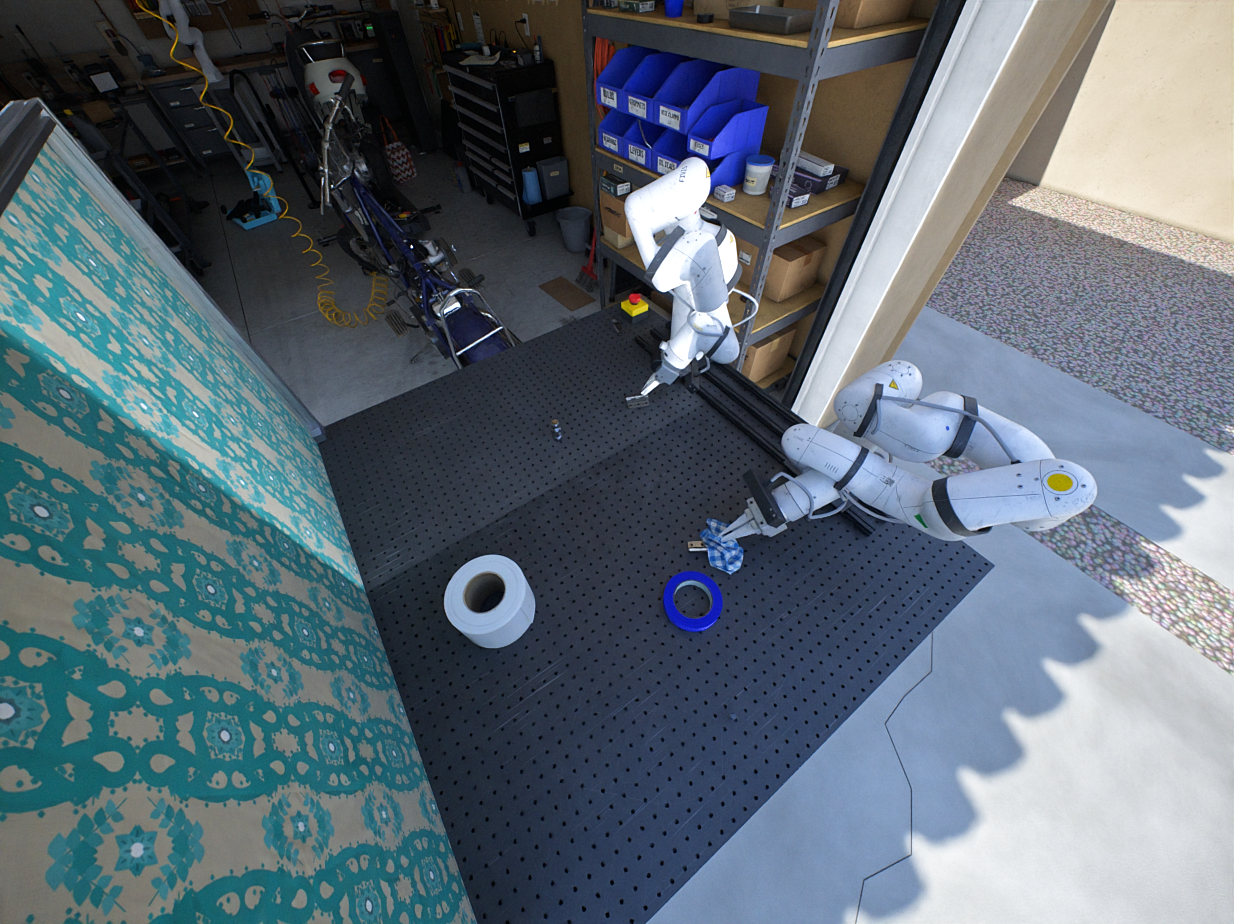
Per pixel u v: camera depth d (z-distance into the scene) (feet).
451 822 2.190
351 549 3.173
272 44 15.793
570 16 8.647
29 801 0.747
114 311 1.856
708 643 2.726
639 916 1.960
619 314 4.929
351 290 10.762
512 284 10.667
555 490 3.442
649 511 3.294
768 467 3.513
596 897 2.003
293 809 1.314
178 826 0.966
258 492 2.248
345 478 3.586
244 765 1.231
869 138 5.393
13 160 1.583
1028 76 3.755
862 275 5.144
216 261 12.011
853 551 3.036
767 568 2.980
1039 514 1.884
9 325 1.268
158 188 15.833
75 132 10.804
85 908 0.739
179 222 12.193
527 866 2.078
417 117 16.079
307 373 8.802
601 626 2.775
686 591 2.899
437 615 2.852
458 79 10.829
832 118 5.631
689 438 3.733
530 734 2.419
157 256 2.543
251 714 1.364
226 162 17.365
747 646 2.670
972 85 3.584
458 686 2.583
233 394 2.630
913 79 4.089
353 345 9.338
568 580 2.974
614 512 3.298
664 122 5.516
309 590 2.199
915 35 4.206
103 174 2.258
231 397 2.576
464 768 2.330
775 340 7.098
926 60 3.974
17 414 1.138
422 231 11.947
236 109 15.674
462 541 3.187
